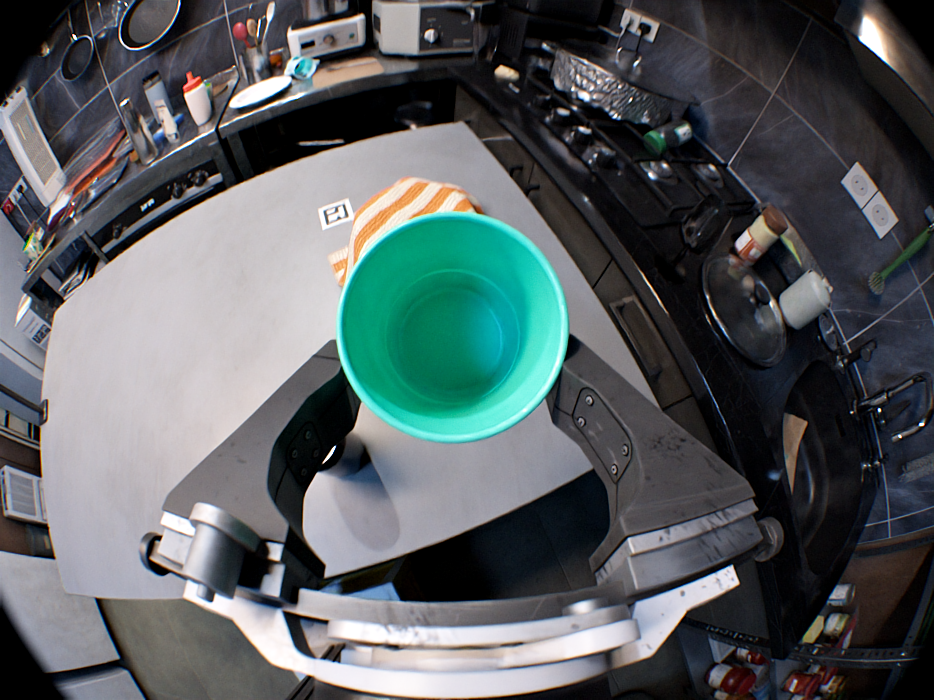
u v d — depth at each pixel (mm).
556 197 670
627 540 60
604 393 97
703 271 492
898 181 191
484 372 204
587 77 572
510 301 168
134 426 364
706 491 66
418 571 1007
